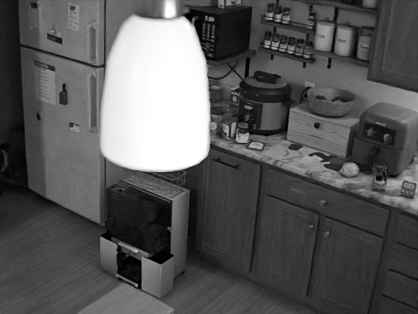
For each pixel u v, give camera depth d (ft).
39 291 12.110
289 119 11.901
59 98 13.345
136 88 2.265
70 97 13.280
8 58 16.006
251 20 13.043
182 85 2.287
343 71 12.164
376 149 10.650
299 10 12.321
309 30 12.111
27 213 14.796
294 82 12.890
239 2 12.494
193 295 12.351
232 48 12.492
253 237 12.088
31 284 12.294
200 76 2.353
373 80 10.781
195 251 13.801
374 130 10.668
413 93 11.453
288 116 13.143
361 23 11.641
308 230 11.106
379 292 10.810
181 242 12.547
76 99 13.184
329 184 10.681
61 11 12.659
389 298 10.673
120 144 2.357
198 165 12.412
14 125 16.828
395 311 10.647
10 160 16.277
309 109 11.870
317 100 11.349
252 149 11.547
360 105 12.169
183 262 12.843
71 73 13.035
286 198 11.307
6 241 13.632
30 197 15.514
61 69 13.186
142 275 12.263
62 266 12.938
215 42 11.964
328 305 11.469
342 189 10.643
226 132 11.871
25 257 13.131
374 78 10.758
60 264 12.998
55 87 13.473
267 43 12.794
